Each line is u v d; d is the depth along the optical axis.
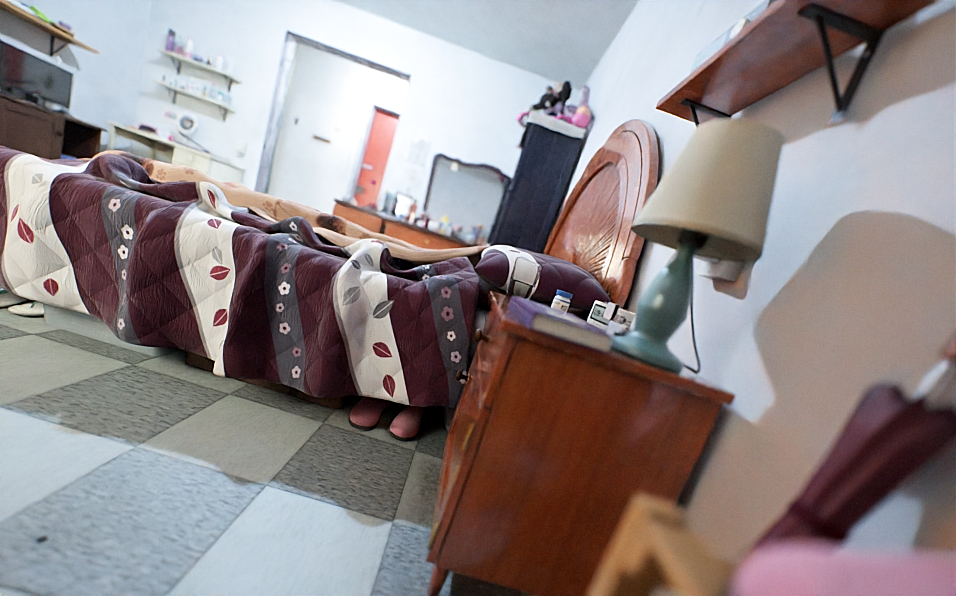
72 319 1.132
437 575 0.640
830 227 0.506
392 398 1.056
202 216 1.011
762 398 0.526
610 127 1.864
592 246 1.412
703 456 0.598
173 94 3.352
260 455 0.861
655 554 0.230
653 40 1.610
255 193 1.345
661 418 0.556
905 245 0.411
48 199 0.943
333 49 3.315
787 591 0.157
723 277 0.649
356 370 1.042
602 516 0.588
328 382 0.992
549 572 0.608
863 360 0.415
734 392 0.577
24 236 0.939
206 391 1.037
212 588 0.555
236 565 0.600
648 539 0.239
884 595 0.155
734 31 0.677
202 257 0.988
